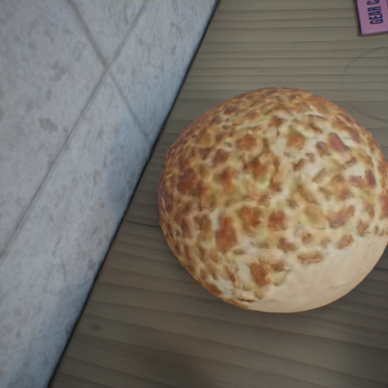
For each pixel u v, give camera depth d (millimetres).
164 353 185
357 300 176
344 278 150
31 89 161
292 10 287
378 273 180
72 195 194
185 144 173
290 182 145
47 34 164
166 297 198
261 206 146
